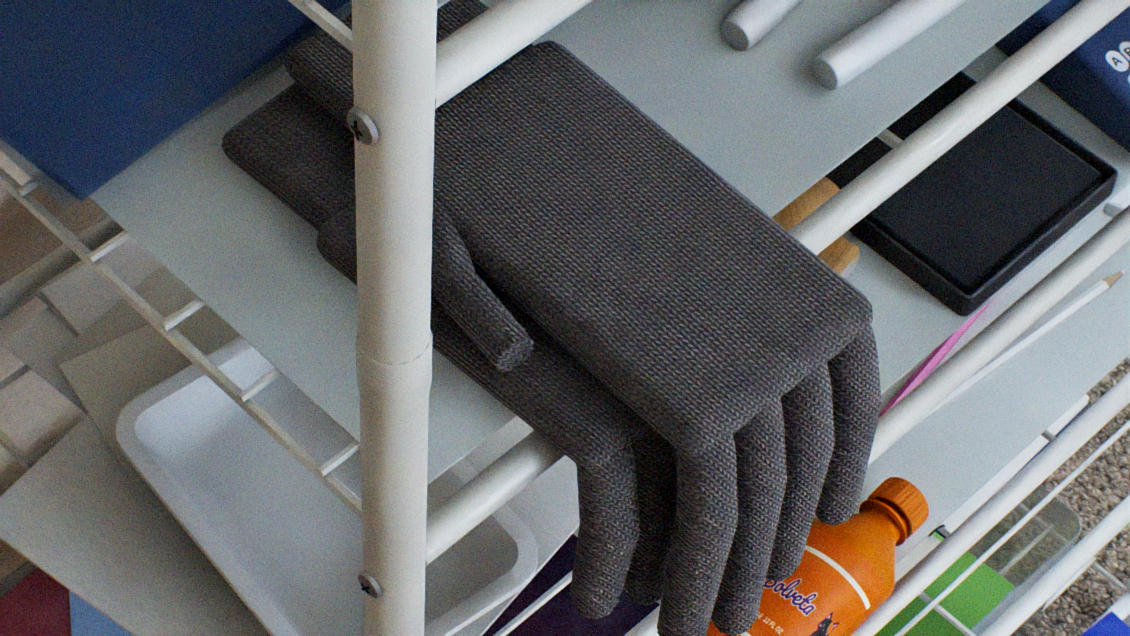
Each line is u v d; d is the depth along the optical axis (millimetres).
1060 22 944
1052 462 1367
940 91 1216
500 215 836
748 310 816
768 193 887
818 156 898
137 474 1065
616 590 861
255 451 1072
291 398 1089
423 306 676
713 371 801
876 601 1275
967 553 1861
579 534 842
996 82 924
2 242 1205
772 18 924
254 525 1049
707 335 809
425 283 669
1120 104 1177
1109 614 1706
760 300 818
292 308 851
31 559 1040
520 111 864
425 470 749
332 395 830
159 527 1051
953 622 1573
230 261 862
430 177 635
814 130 905
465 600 1005
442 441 820
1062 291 1153
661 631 880
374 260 655
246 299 853
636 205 841
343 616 1025
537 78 874
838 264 1132
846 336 816
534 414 813
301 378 834
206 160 889
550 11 633
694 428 789
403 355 689
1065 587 1856
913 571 1323
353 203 860
